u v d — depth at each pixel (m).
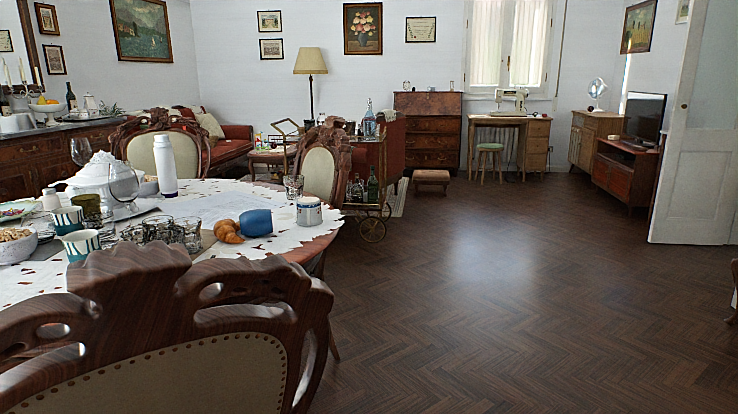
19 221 1.490
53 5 3.611
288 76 5.854
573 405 1.714
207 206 1.635
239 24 5.736
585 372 1.904
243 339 0.601
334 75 5.775
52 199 1.476
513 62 5.419
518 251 3.211
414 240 3.442
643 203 3.839
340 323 2.303
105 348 0.486
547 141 5.064
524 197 4.603
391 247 3.307
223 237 1.264
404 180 5.353
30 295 0.980
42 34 3.543
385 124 4.042
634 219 3.885
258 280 0.589
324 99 5.883
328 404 1.735
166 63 5.273
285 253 1.208
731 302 2.463
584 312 2.383
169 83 5.349
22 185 2.865
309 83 5.846
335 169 1.783
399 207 4.274
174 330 0.523
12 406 0.468
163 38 5.184
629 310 2.397
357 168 3.973
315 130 1.999
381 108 5.823
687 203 3.209
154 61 5.001
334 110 5.909
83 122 3.356
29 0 3.412
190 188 1.909
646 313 2.364
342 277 2.825
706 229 3.242
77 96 3.933
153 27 4.986
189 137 2.622
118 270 0.433
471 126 5.154
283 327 0.640
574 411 1.683
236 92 6.005
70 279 0.432
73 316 0.445
